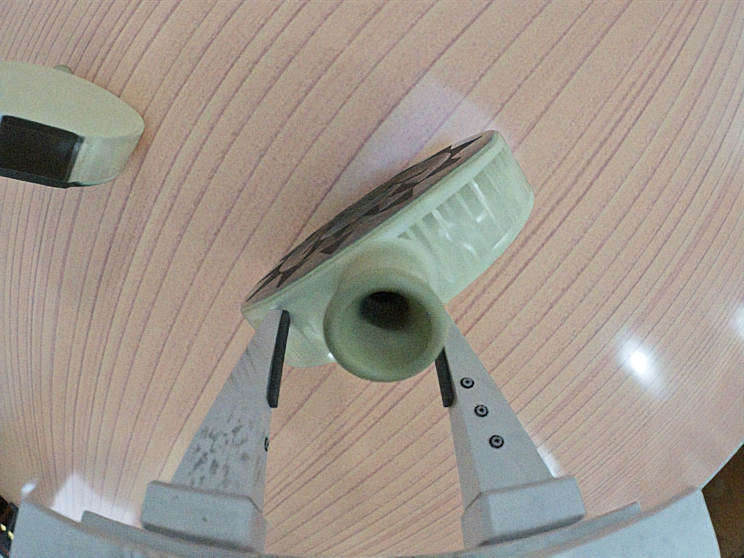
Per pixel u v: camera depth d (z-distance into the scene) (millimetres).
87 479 311
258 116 172
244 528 53
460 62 160
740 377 247
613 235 193
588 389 238
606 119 167
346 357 78
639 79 154
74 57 145
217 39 153
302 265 115
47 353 236
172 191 186
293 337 114
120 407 252
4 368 251
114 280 208
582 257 199
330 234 143
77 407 259
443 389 89
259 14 149
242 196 189
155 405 248
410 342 82
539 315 214
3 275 206
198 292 210
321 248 129
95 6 131
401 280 71
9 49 126
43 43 134
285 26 153
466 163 98
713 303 211
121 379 240
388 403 239
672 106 157
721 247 192
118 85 158
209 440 69
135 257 201
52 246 197
